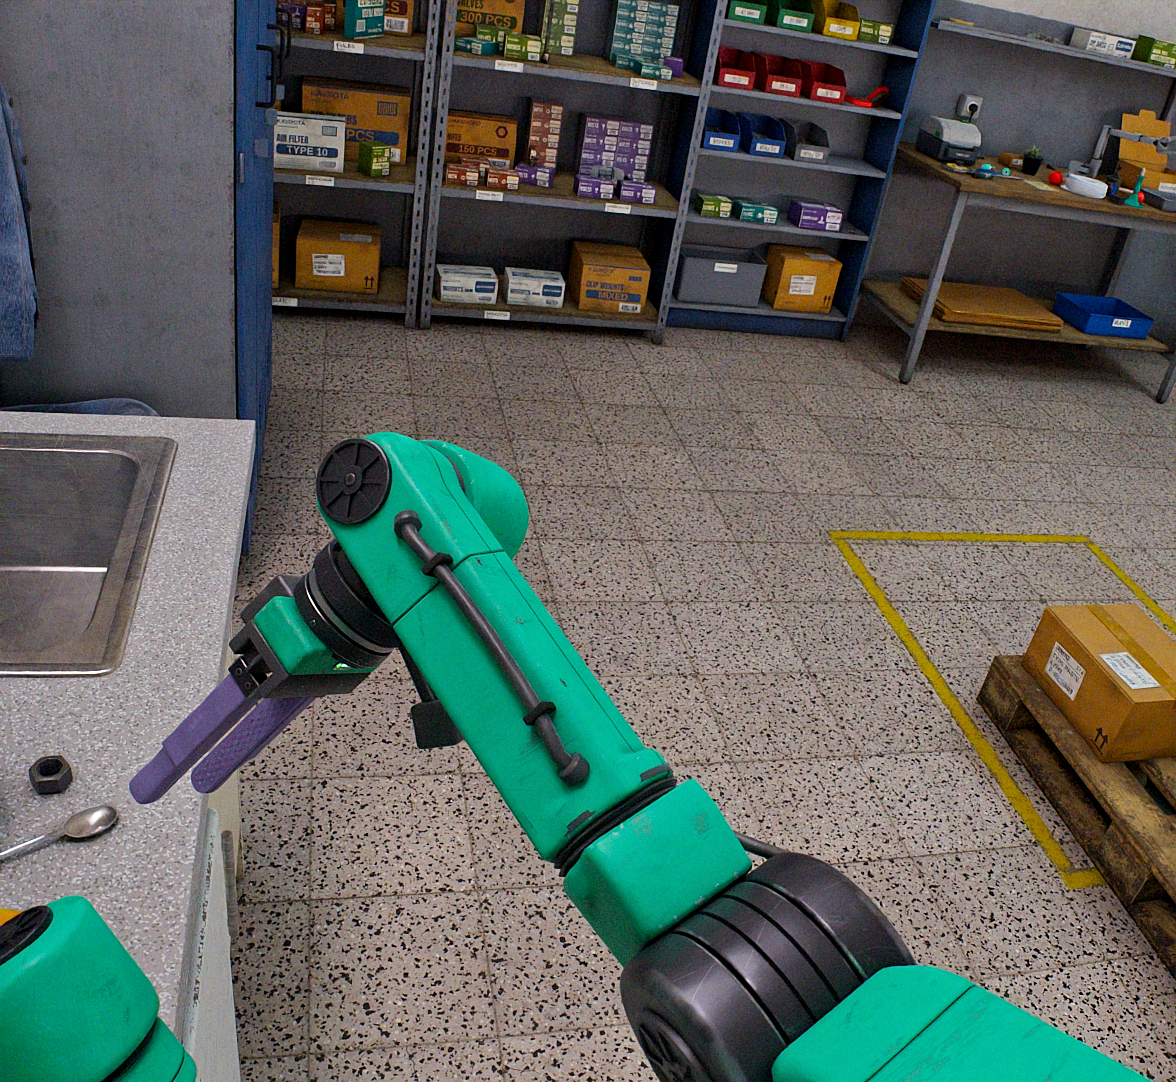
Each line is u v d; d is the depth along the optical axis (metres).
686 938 0.375
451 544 0.462
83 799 0.834
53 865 0.776
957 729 2.555
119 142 1.965
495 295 4.223
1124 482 4.013
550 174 4.080
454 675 0.451
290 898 1.841
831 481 3.597
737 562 3.053
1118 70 4.688
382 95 3.897
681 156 4.319
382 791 2.094
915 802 2.311
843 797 2.291
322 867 1.911
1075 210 4.234
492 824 2.069
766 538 3.197
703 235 4.678
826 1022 0.338
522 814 0.429
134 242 2.070
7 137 1.648
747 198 4.629
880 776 2.367
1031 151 4.816
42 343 2.134
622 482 3.351
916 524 3.431
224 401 2.292
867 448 3.877
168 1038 0.451
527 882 1.961
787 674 2.638
